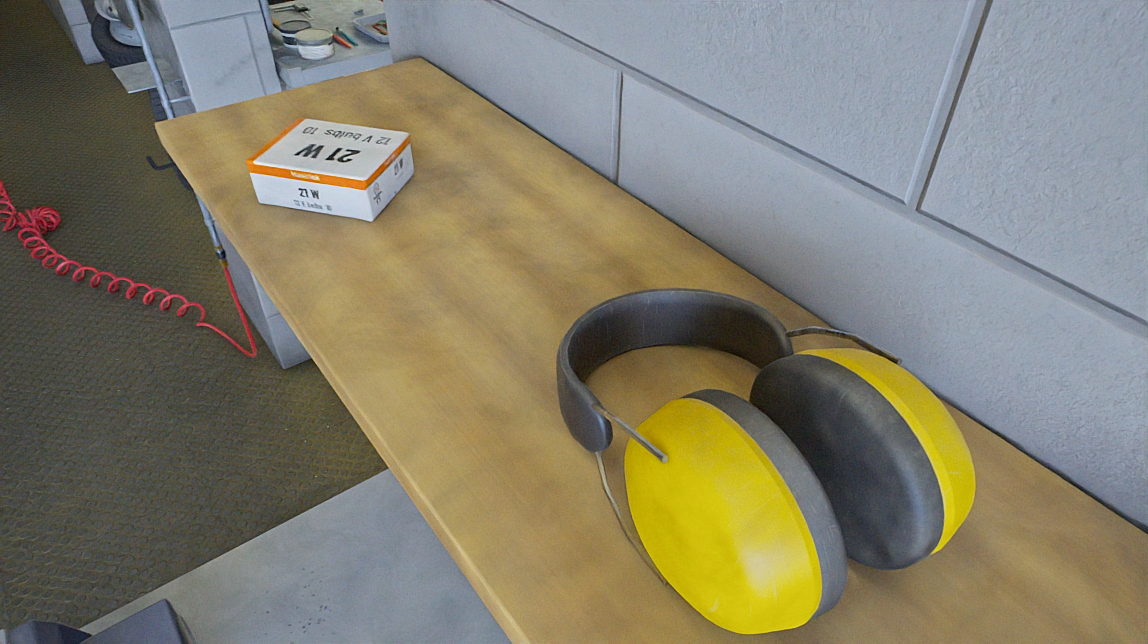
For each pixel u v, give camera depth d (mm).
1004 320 354
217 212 526
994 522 336
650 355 417
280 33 2164
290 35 2058
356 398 390
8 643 716
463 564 327
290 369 2532
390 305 448
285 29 2053
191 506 2112
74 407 2392
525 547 324
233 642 895
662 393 395
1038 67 300
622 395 393
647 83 493
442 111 648
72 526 2059
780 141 421
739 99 434
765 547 246
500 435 372
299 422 2353
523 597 307
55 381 2479
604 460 361
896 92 353
